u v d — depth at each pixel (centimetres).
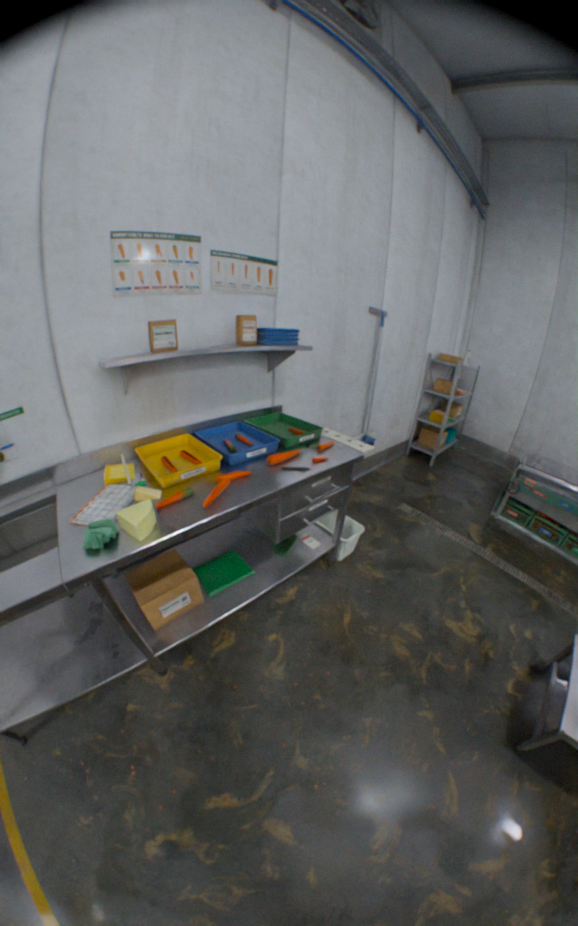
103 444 111.1
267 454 129.7
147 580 115.1
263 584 144.7
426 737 91.5
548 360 248.5
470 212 195.9
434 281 217.5
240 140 62.9
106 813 56.0
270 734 97.1
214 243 93.2
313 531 183.3
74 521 79.9
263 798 73.0
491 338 299.6
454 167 130.1
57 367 81.5
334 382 196.3
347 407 221.9
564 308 199.0
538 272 201.0
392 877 41.2
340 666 126.5
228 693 112.5
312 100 56.2
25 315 62.5
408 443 350.9
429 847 49.0
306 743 93.9
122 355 97.7
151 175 57.7
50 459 95.9
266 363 149.8
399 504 254.5
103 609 121.0
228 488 103.1
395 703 107.9
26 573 60.1
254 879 43.7
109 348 92.4
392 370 241.7
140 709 99.4
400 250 165.6
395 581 175.3
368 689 115.2
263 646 135.5
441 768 77.8
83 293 73.1
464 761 78.1
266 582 145.9
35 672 84.4
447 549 202.0
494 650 125.4
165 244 81.1
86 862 35.3
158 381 115.0
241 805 69.8
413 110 76.7
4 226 37.8
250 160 72.7
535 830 39.2
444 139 104.7
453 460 357.5
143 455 123.2
